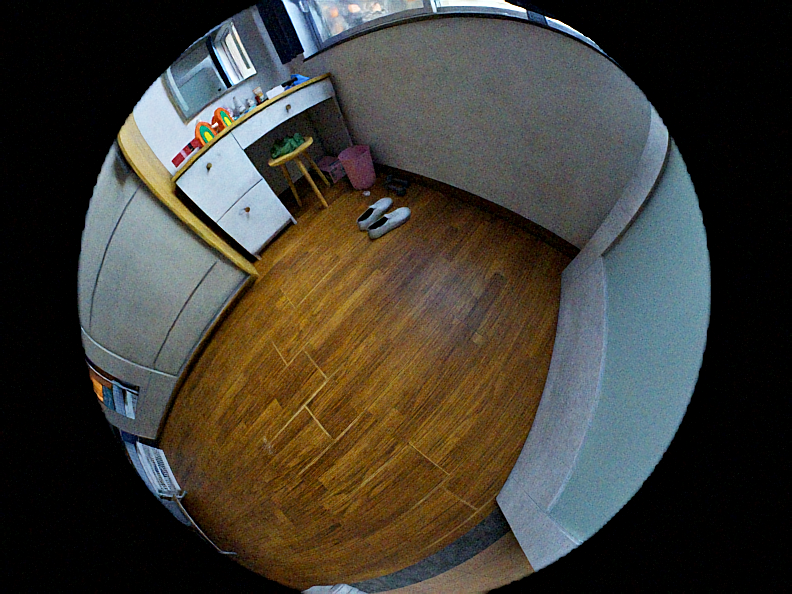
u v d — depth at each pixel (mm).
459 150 767
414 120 772
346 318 835
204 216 847
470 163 787
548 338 623
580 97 249
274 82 768
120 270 341
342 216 1148
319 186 1395
